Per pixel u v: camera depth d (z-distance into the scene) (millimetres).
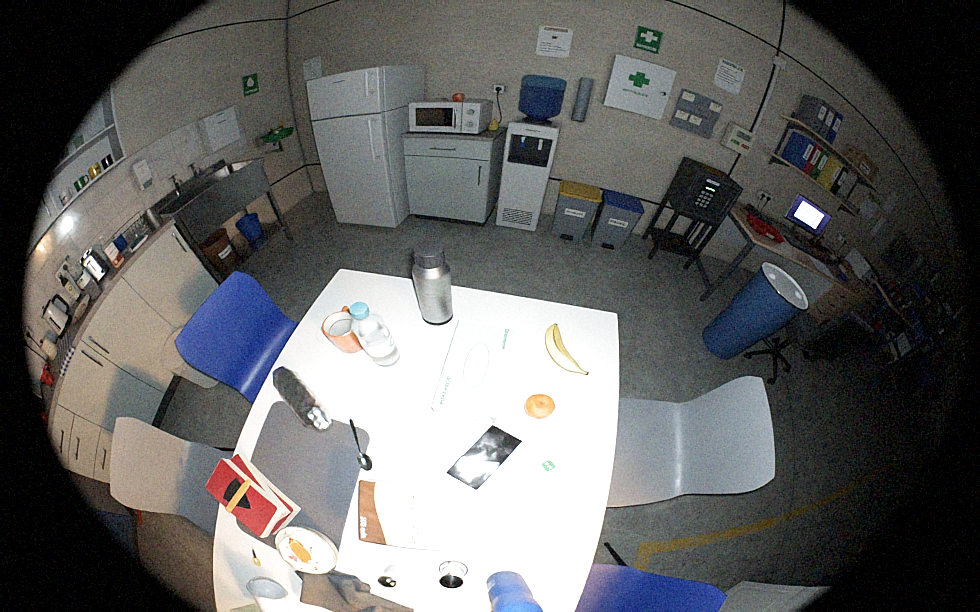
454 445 518
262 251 1895
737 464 524
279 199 2130
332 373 592
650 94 1163
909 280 1013
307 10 624
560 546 374
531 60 1222
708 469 614
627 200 1882
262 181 1394
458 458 500
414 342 670
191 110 699
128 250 602
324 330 561
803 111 722
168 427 843
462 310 744
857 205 1059
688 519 870
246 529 281
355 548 330
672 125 1403
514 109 1609
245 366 784
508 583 267
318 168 2280
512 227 2204
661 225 2197
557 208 1976
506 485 468
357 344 612
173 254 894
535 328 724
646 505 956
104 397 409
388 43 1121
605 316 768
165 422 855
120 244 567
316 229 2103
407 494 384
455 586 253
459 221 2199
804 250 1368
